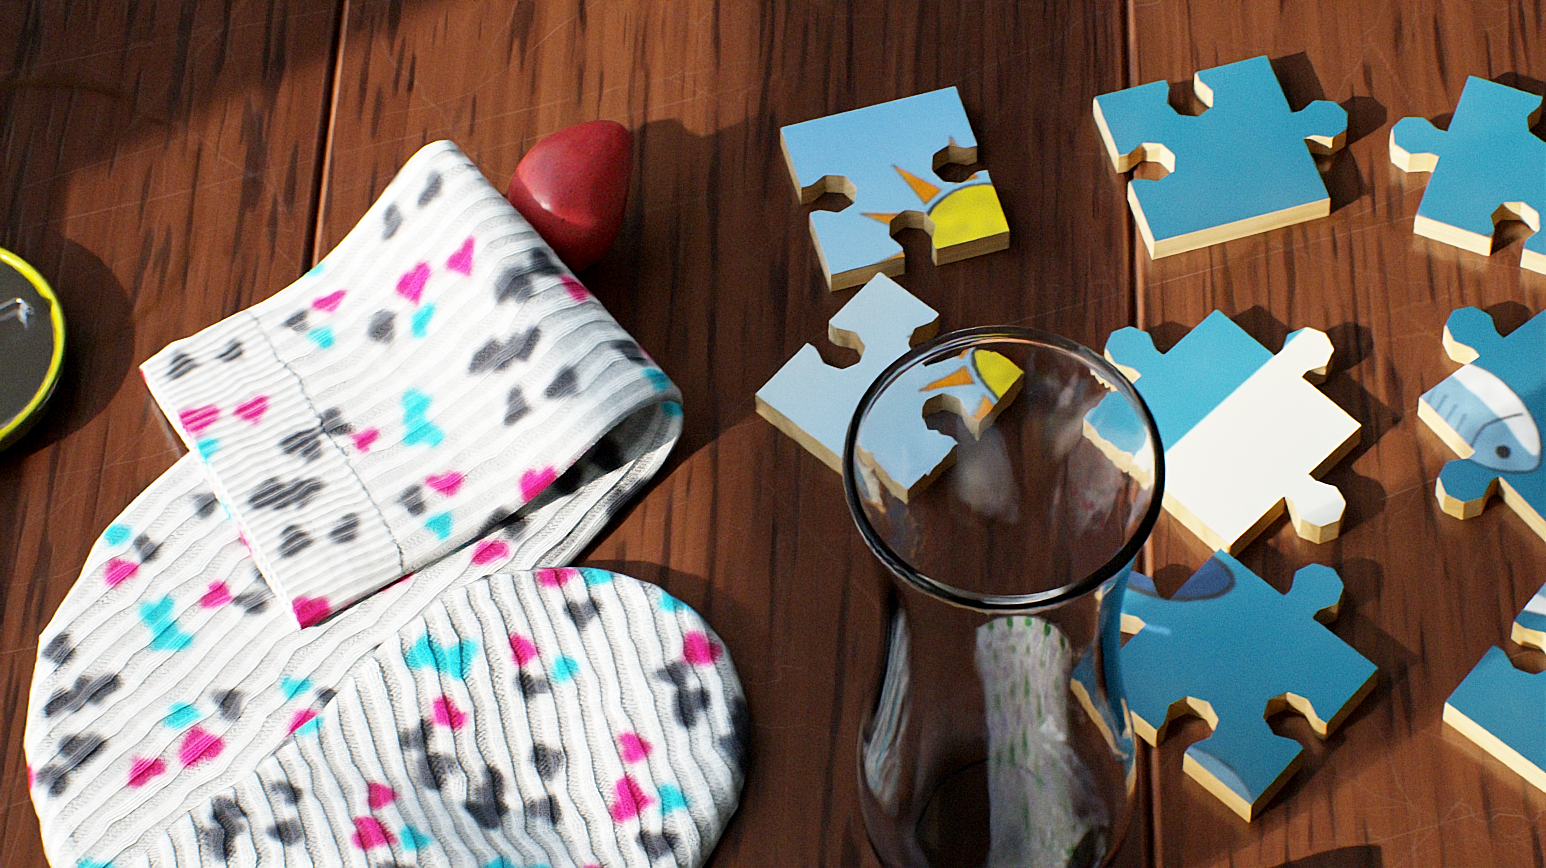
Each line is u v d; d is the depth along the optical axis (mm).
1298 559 893
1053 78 977
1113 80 977
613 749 860
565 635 875
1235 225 945
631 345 907
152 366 922
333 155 965
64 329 926
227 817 832
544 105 974
